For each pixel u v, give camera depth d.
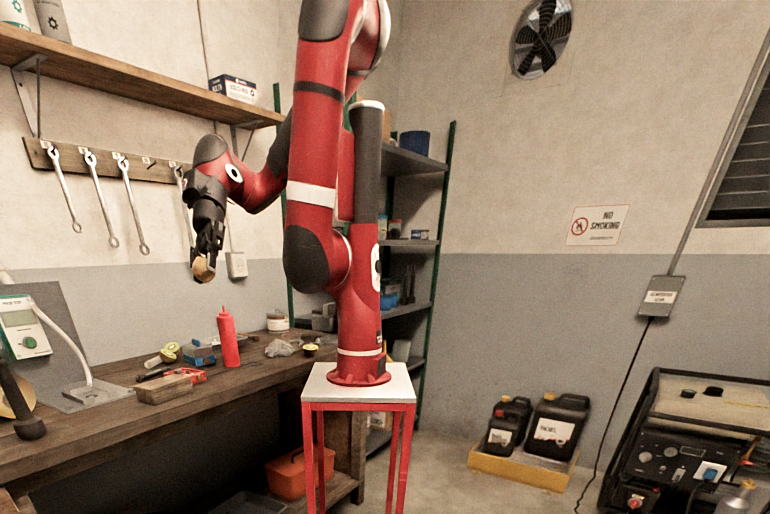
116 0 1.124
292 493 1.934
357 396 1.073
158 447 1.706
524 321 2.395
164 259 1.468
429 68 2.097
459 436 3.005
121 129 1.231
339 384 1.154
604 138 1.853
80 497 1.501
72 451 0.856
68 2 1.047
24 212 1.111
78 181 1.186
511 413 2.354
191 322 1.641
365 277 1.031
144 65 1.226
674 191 1.805
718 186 1.737
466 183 2.239
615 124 1.812
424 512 2.176
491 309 2.469
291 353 1.492
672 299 1.920
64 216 1.186
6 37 0.858
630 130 1.795
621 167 1.865
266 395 1.337
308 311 2.203
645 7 1.616
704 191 1.739
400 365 1.343
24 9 0.905
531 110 1.949
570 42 1.771
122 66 1.031
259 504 1.934
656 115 1.731
